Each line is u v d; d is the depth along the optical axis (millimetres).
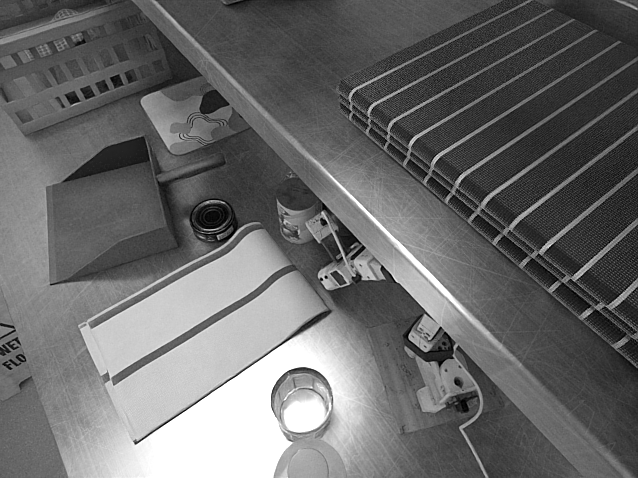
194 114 964
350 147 302
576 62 304
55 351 655
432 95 283
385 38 379
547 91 285
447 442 584
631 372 212
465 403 532
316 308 675
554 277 230
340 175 287
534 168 246
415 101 279
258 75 348
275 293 689
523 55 308
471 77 294
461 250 253
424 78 293
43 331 673
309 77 347
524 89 287
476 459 573
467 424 559
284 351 656
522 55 308
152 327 669
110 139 919
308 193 704
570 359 216
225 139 921
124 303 693
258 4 411
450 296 236
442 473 563
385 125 273
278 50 368
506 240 245
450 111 274
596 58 306
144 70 1048
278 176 860
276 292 689
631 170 245
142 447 580
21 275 730
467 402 555
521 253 240
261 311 684
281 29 387
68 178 841
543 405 212
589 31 326
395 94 283
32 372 637
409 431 582
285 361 647
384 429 593
